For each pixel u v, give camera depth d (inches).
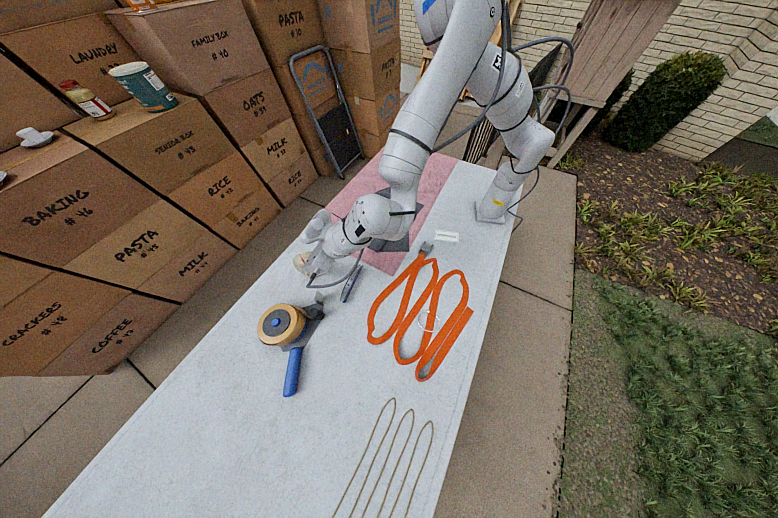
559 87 16.89
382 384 19.25
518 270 57.41
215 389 19.01
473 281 24.93
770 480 33.09
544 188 76.01
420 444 16.87
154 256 43.27
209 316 50.89
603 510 32.32
